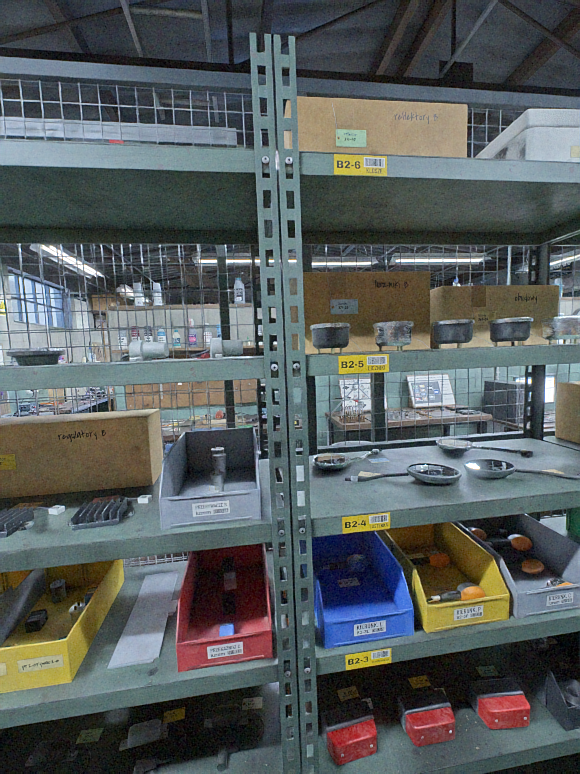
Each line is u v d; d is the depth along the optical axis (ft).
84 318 18.807
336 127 2.541
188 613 2.509
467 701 2.855
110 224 2.791
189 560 2.664
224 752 2.502
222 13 7.031
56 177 2.046
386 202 2.578
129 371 1.871
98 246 16.548
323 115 2.522
